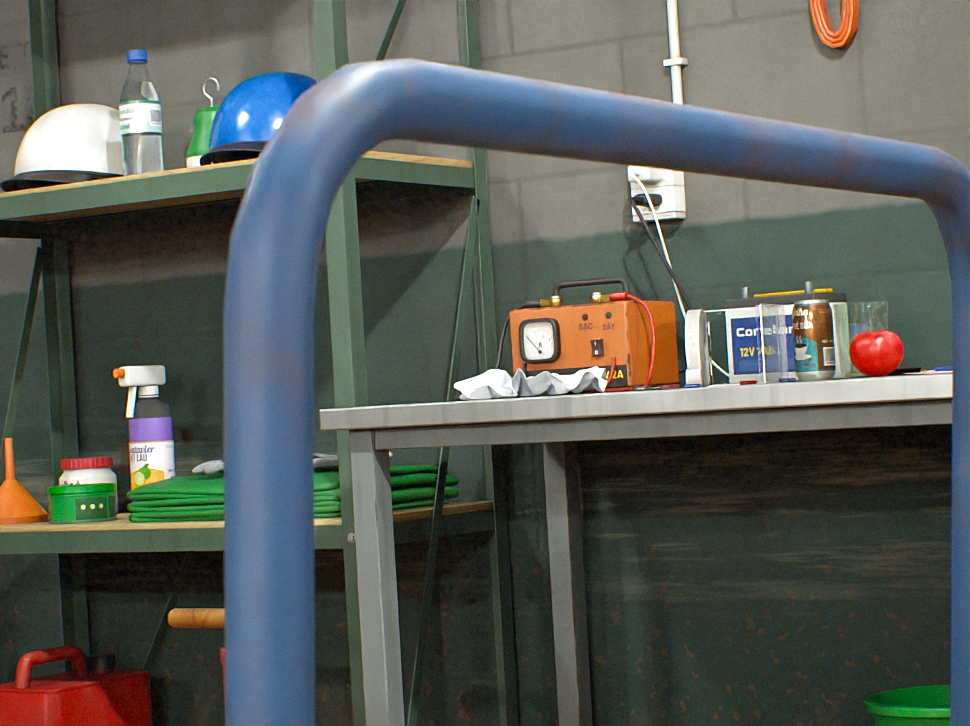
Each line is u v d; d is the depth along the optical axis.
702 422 2.865
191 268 4.051
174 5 4.061
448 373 3.763
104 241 4.159
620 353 3.286
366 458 3.136
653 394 2.867
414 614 3.808
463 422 3.020
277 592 0.680
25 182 3.857
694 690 3.530
